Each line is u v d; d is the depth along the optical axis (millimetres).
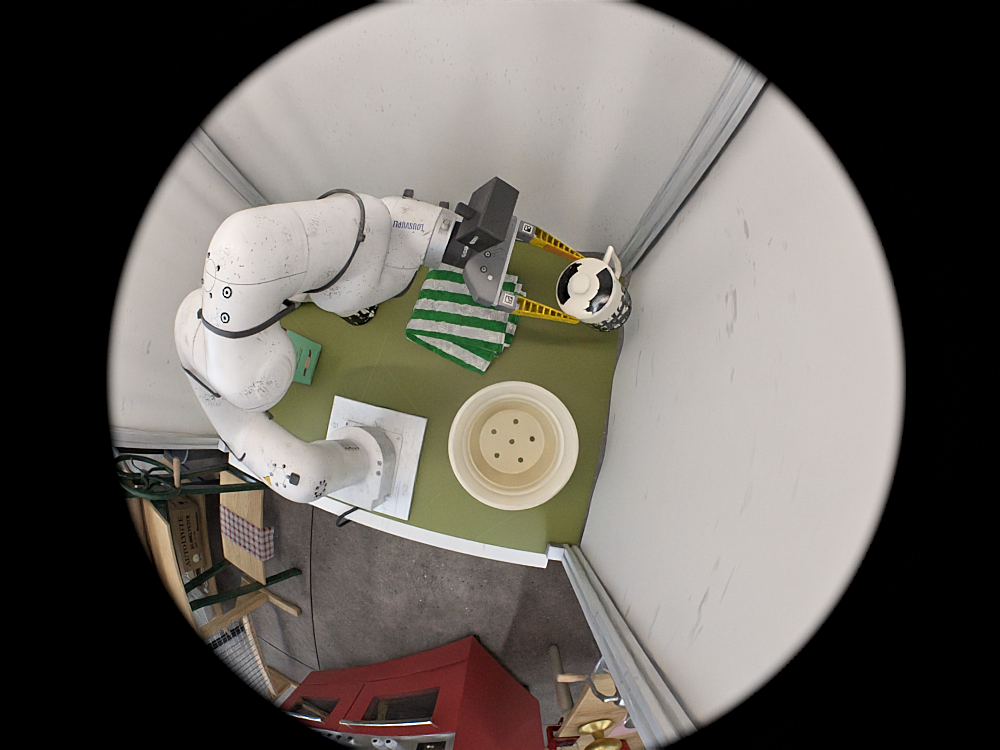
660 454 376
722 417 261
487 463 595
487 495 467
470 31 196
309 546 1294
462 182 508
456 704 678
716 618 165
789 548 128
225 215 474
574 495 598
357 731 503
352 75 256
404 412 618
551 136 369
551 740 484
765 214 206
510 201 295
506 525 590
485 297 384
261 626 1189
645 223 462
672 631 213
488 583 1286
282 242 169
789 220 168
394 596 1269
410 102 326
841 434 113
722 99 183
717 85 183
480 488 474
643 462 422
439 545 586
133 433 275
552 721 1130
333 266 231
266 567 1264
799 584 101
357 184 526
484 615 1261
